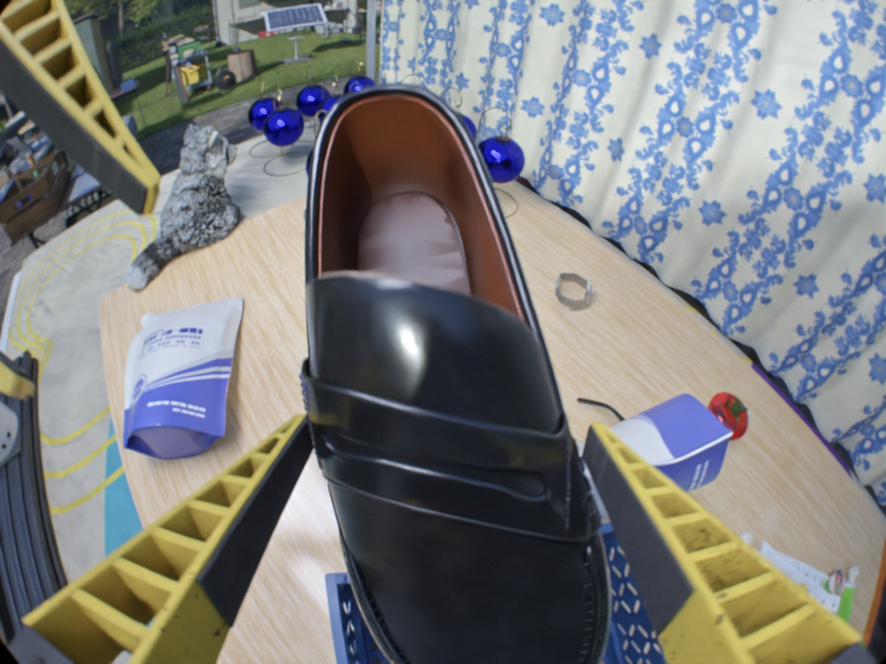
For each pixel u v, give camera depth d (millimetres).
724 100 410
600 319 578
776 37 277
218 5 6219
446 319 86
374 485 97
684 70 432
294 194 730
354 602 276
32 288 494
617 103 573
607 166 661
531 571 102
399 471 93
